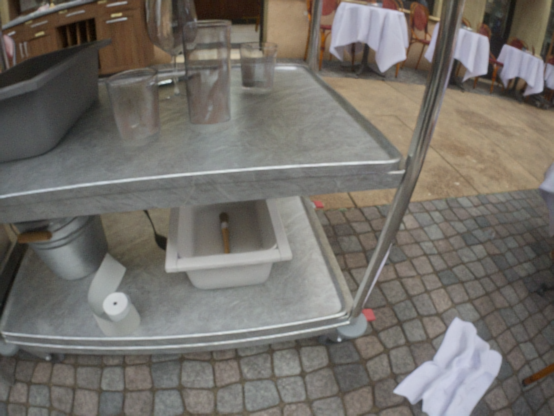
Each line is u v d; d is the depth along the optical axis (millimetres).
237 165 342
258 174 322
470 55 2557
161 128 414
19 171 317
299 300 607
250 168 316
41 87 298
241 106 488
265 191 341
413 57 3567
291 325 554
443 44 261
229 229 754
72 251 536
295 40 3204
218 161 347
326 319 568
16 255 671
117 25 2176
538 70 2814
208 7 6177
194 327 540
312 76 661
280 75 659
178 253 533
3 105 274
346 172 345
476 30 3406
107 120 441
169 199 320
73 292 561
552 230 889
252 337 561
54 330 479
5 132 301
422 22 3116
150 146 371
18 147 324
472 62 2595
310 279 652
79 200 292
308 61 706
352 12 2362
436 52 272
